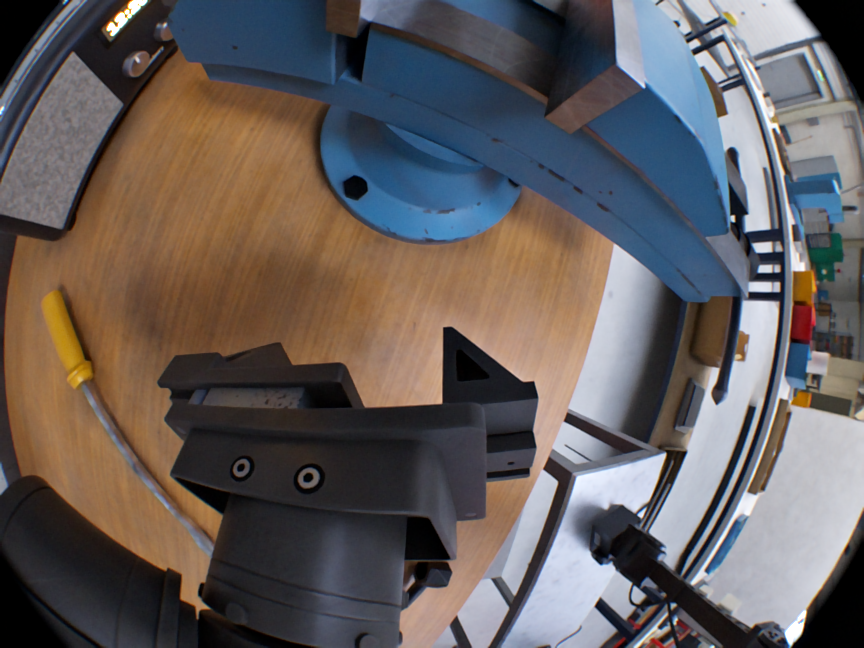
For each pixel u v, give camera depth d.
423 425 0.069
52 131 0.068
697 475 1.868
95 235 0.170
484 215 0.239
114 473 0.182
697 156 0.074
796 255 0.737
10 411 0.112
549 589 0.501
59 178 0.104
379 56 0.095
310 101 0.217
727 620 0.106
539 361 0.281
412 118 0.136
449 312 0.257
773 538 1.023
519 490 0.287
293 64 0.098
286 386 0.088
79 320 0.170
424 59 0.093
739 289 0.140
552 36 0.099
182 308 0.204
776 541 0.961
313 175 0.224
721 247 0.126
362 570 0.058
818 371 0.604
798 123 1.713
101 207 0.169
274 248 0.221
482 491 0.090
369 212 0.220
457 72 0.096
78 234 0.162
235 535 0.055
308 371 0.089
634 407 1.501
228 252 0.212
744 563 1.193
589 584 0.540
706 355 1.242
